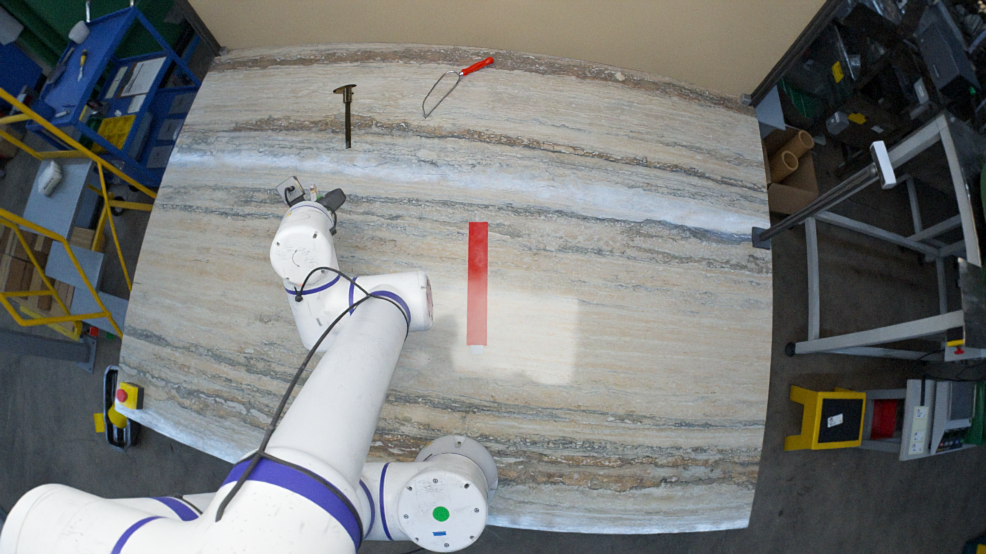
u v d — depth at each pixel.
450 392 0.980
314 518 0.225
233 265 1.048
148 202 1.904
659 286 1.040
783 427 1.648
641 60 1.146
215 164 1.122
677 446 0.946
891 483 1.531
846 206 1.916
